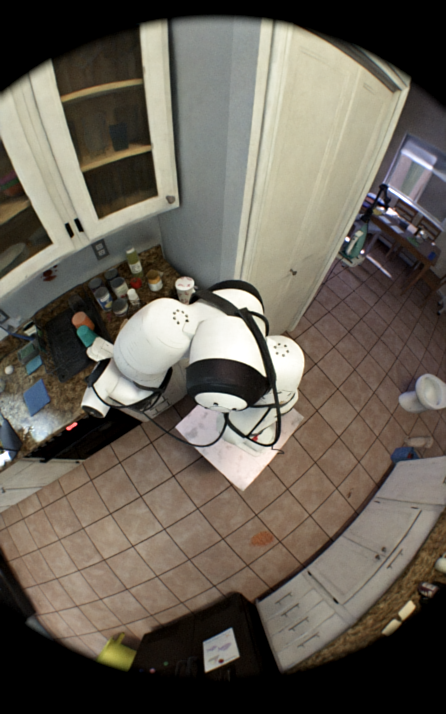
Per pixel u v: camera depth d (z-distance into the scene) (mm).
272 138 362
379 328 2176
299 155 484
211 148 449
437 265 2401
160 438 1624
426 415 1681
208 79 275
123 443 1587
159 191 630
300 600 746
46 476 1136
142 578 1064
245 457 820
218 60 216
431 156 1441
